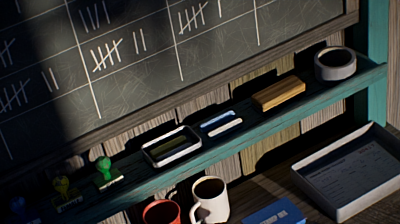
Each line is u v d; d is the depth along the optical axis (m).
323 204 1.753
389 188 1.764
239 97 1.743
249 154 1.867
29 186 1.571
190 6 1.491
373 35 1.750
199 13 1.511
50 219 1.526
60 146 1.507
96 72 1.461
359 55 1.790
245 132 1.610
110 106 1.523
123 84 1.510
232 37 1.589
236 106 1.713
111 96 1.511
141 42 1.477
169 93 1.584
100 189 1.548
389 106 2.052
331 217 1.746
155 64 1.524
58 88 1.436
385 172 1.821
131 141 1.648
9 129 1.430
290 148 1.935
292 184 1.853
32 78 1.395
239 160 1.875
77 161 1.600
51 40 1.373
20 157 1.477
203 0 1.499
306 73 1.768
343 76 1.699
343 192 1.792
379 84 1.858
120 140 1.630
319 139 1.976
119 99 1.525
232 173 1.874
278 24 1.636
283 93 1.666
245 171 1.894
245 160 1.871
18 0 1.298
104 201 1.514
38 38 1.357
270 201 1.820
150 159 1.574
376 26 1.738
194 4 1.493
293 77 1.704
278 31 1.647
